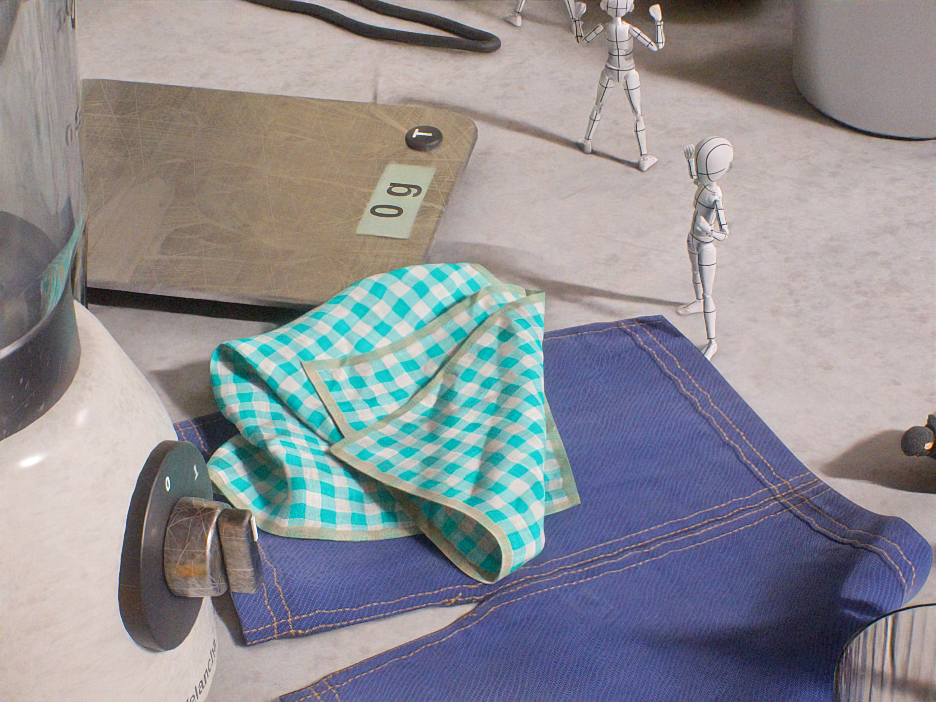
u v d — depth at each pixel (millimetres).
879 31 1137
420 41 1253
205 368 1040
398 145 1148
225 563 814
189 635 838
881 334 1046
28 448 762
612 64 1133
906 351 1036
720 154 990
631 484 965
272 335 1013
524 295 1052
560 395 1013
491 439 962
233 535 804
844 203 1129
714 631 890
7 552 760
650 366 1026
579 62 1242
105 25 1288
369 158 1139
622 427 995
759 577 914
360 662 886
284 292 1052
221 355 1008
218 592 812
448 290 1045
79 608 778
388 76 1236
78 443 773
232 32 1278
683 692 863
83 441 775
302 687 882
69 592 773
